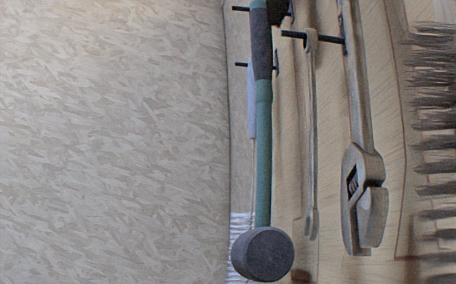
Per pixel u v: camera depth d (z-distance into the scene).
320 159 0.486
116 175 1.375
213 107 1.343
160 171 1.350
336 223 0.429
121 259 1.338
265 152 0.551
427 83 0.172
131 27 1.428
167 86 1.380
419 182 0.265
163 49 1.398
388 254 0.308
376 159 0.263
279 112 0.673
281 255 0.495
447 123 0.158
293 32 0.408
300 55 0.551
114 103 1.406
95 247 1.358
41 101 1.452
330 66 0.445
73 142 1.414
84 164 1.399
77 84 1.437
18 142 1.449
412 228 0.272
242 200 1.106
